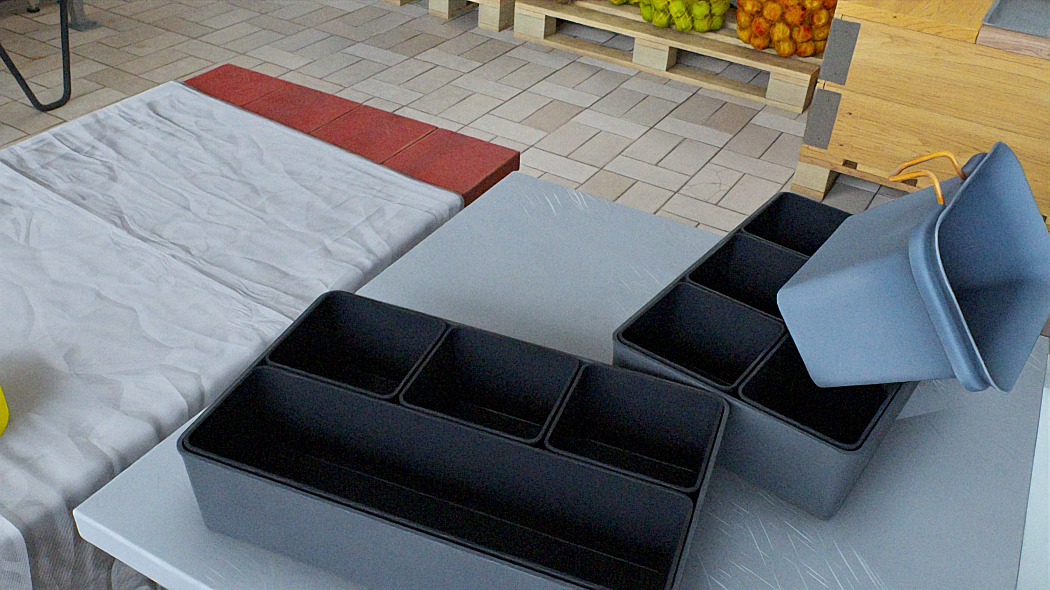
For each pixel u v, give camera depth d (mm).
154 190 1053
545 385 704
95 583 737
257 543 615
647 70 3526
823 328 693
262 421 670
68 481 688
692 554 636
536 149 2938
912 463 721
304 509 571
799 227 921
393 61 3475
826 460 633
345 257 958
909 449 734
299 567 608
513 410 727
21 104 2987
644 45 3487
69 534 694
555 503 619
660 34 3466
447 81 3348
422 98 3212
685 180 2824
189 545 617
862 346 678
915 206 735
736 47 3398
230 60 3391
